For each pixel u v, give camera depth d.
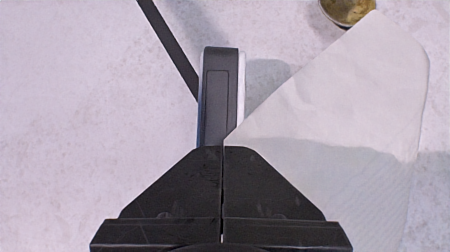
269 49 0.291
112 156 0.276
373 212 0.226
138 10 0.299
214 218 0.100
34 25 0.297
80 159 0.276
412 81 0.253
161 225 0.097
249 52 0.291
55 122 0.282
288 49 0.291
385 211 0.228
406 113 0.243
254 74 0.288
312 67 0.243
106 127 0.281
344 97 0.240
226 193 0.127
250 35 0.294
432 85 0.284
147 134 0.279
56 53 0.292
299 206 0.120
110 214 0.268
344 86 0.244
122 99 0.285
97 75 0.289
